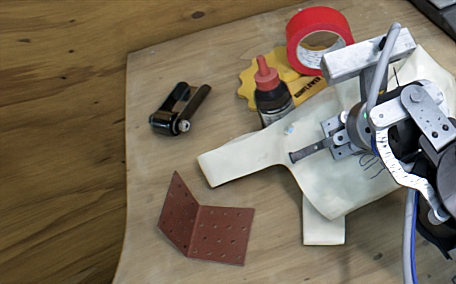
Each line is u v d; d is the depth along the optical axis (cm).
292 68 67.3
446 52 73.9
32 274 91.9
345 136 43.0
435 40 76.9
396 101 32.9
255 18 83.5
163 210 39.8
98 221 91.5
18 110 69.9
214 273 41.8
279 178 53.3
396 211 49.5
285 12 85.2
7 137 72.0
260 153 51.3
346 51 36.7
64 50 67.3
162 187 50.9
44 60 66.8
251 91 65.6
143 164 53.7
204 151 56.5
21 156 74.9
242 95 64.9
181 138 58.3
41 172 78.3
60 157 78.0
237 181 52.7
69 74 69.9
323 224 46.6
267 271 42.9
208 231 46.1
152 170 53.0
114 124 80.5
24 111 70.3
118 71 75.5
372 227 47.8
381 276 43.1
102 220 91.9
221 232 46.2
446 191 28.9
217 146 57.3
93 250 95.8
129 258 42.5
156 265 41.8
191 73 70.0
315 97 55.4
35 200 81.4
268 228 47.5
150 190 50.2
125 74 76.7
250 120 61.4
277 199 50.7
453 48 74.8
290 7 86.7
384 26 80.7
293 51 63.7
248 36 78.5
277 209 49.6
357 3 87.7
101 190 87.0
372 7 86.4
